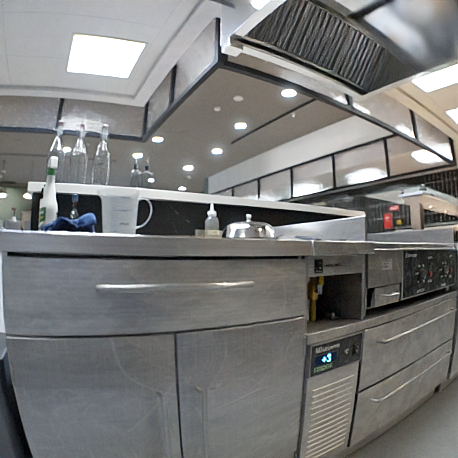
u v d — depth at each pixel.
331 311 1.140
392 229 6.475
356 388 0.989
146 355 0.647
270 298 0.813
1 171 8.030
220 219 1.623
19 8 1.382
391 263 1.115
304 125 5.886
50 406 0.526
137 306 0.649
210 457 0.693
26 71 2.193
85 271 0.601
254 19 1.378
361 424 0.991
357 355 0.974
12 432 0.516
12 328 0.512
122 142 6.711
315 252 0.870
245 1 1.405
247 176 8.242
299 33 1.701
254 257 1.074
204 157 8.058
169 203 1.498
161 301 0.676
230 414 0.733
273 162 7.319
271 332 0.808
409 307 1.156
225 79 4.243
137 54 2.259
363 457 1.015
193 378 0.694
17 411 0.598
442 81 2.315
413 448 0.979
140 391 0.631
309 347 0.875
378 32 1.847
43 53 1.998
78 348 0.577
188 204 1.545
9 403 0.536
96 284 0.611
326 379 0.907
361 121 5.118
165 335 0.673
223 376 0.732
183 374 0.684
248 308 0.780
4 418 0.510
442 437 0.986
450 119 3.095
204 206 1.585
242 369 0.759
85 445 0.548
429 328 1.257
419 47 1.688
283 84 2.074
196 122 5.815
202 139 6.747
